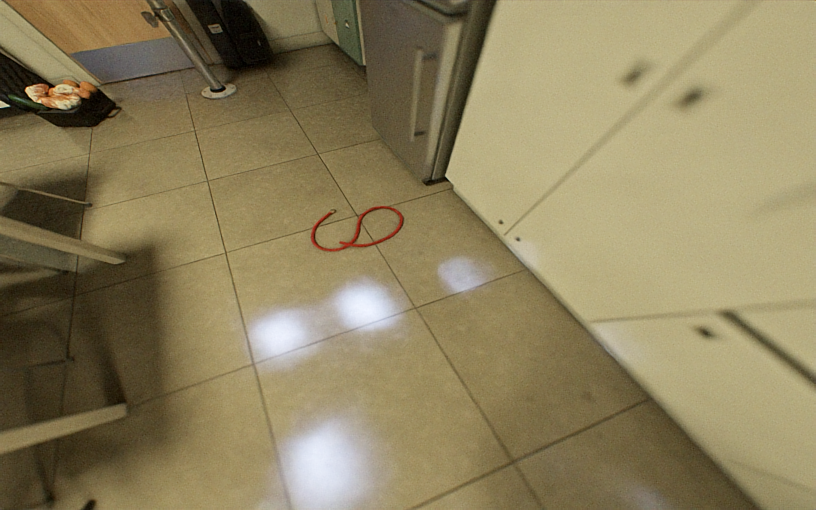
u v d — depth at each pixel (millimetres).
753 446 513
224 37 1703
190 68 1911
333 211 1122
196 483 673
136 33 1646
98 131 1527
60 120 1502
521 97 590
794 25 267
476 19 579
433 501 639
